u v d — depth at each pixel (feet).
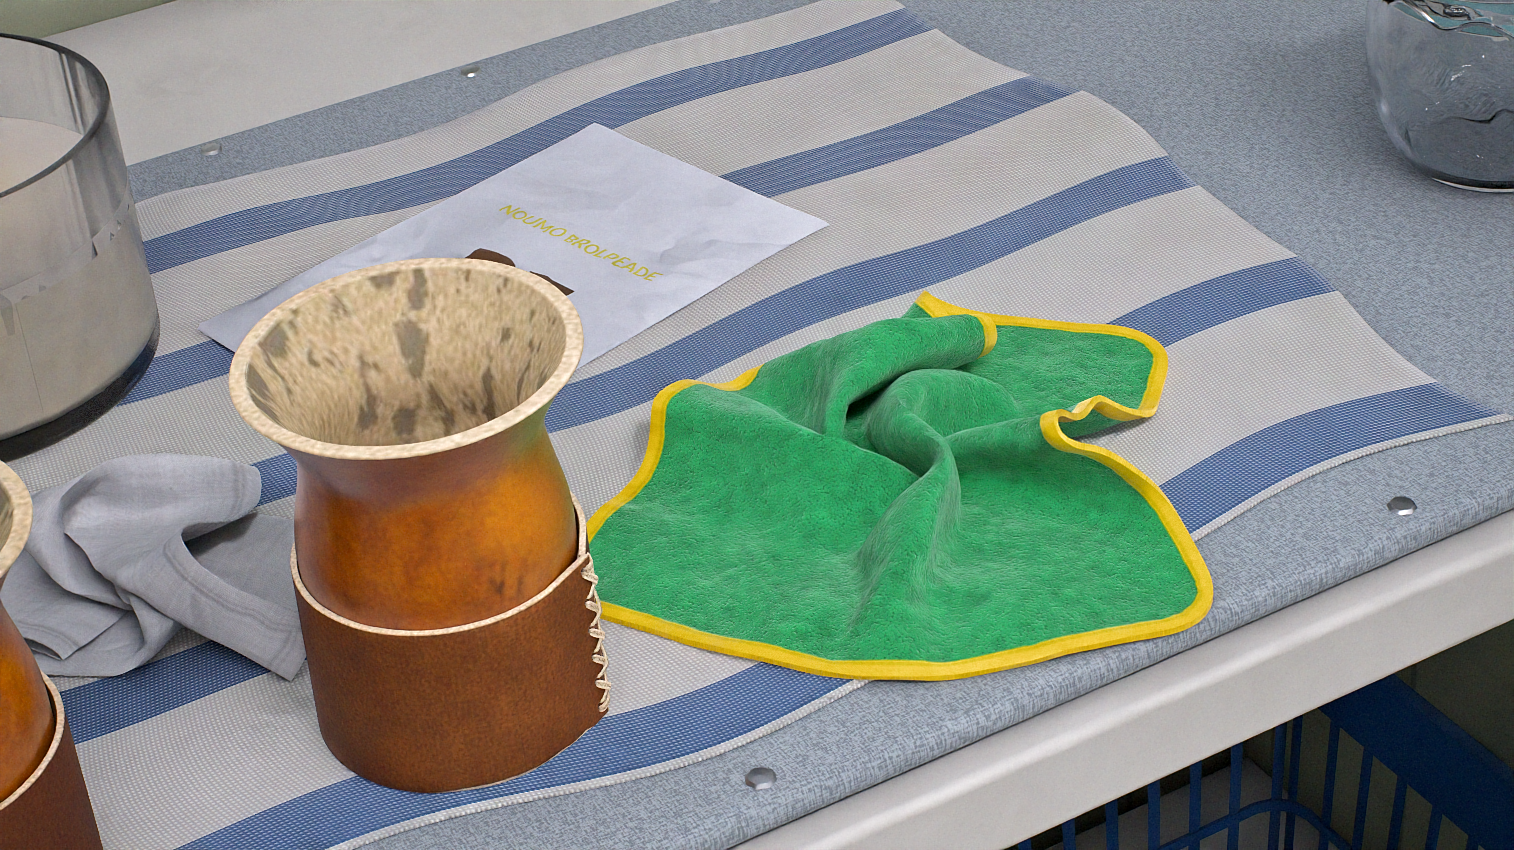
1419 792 5.362
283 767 2.707
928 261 3.421
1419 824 5.950
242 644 2.787
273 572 2.888
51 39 4.219
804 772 2.654
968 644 2.777
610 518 2.987
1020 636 2.777
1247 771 6.461
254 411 2.474
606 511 3.000
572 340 2.530
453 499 2.496
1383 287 3.307
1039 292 3.337
